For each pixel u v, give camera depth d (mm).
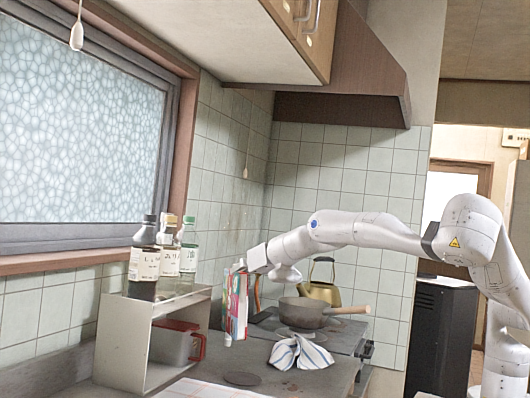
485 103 4246
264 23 1167
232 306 1358
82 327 1193
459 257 854
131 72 1382
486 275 981
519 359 1148
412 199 2197
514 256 963
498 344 1164
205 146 1723
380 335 2219
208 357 1464
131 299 1149
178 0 1087
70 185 1216
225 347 1582
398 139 2221
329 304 1866
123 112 1388
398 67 1621
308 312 1762
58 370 1098
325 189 2306
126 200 1447
